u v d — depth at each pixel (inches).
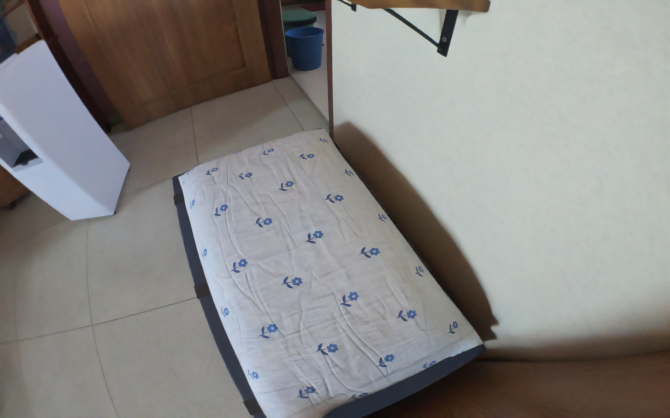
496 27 8.25
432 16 10.90
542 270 11.07
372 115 21.91
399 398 13.68
